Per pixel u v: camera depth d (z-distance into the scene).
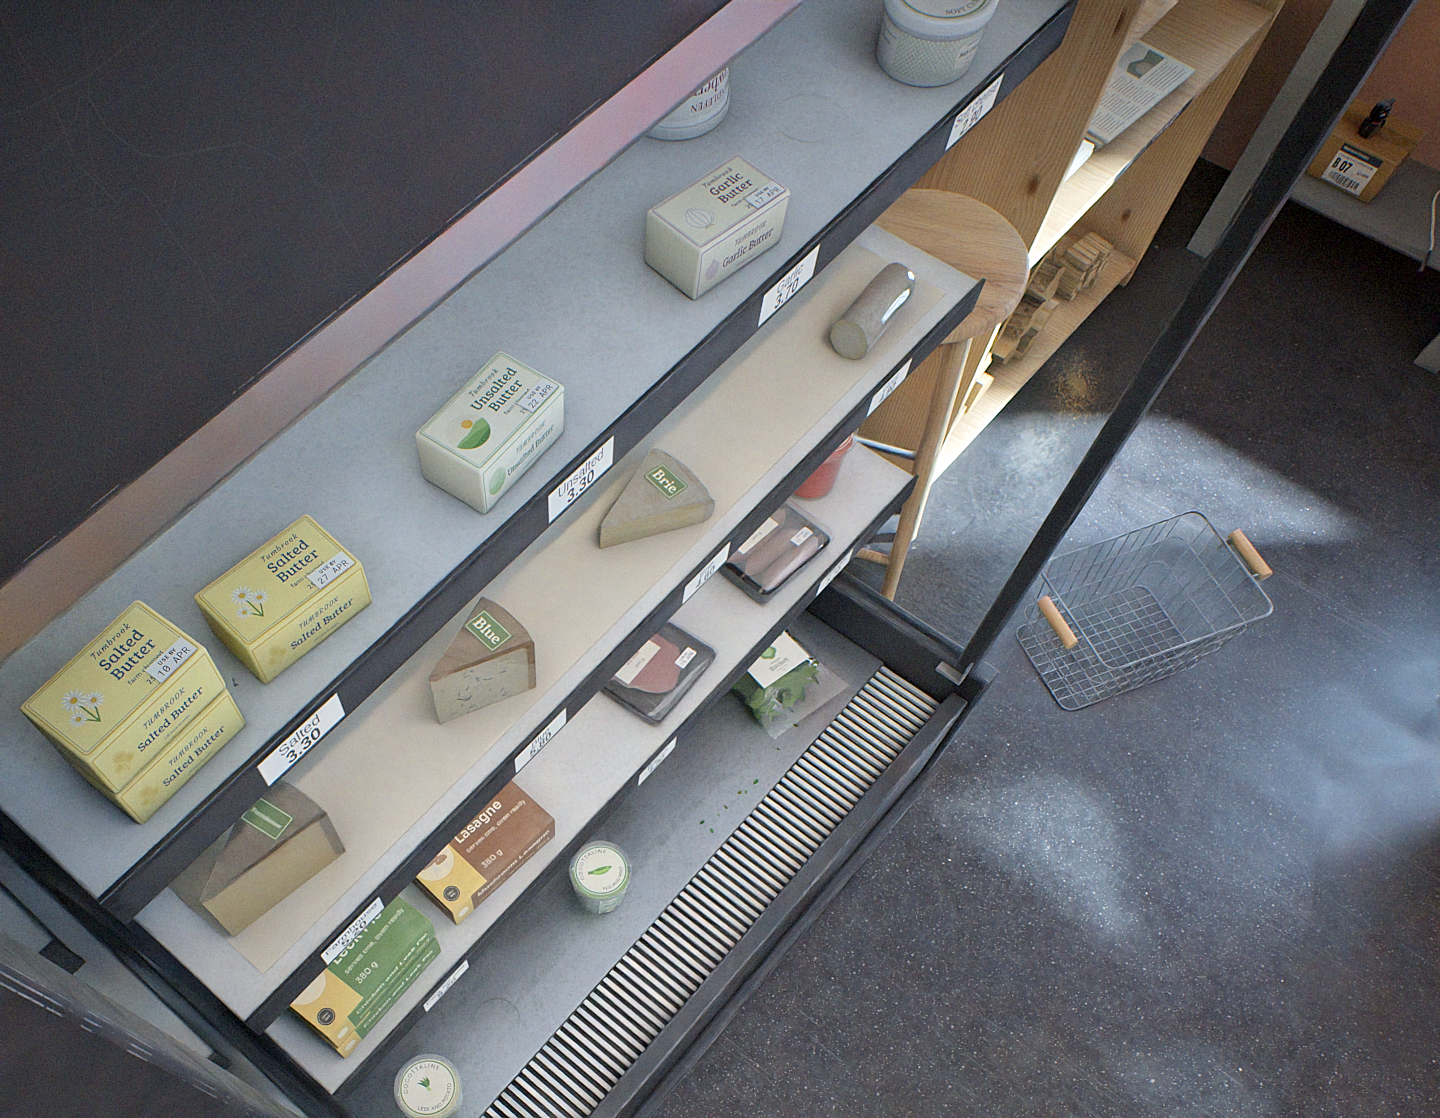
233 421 0.169
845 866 1.774
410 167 0.145
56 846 0.626
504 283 0.779
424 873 1.132
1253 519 2.303
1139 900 2.000
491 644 0.874
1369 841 2.031
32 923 0.817
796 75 0.852
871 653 1.690
